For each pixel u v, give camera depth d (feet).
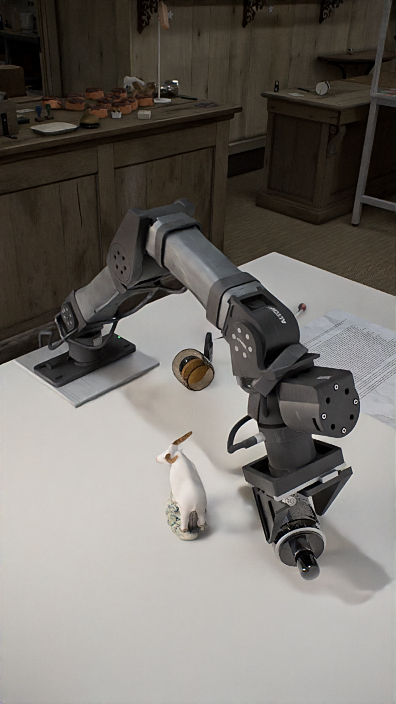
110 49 14.050
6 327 8.906
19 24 26.477
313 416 2.078
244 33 15.945
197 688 2.137
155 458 3.130
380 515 2.846
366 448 3.245
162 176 10.005
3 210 8.163
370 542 2.709
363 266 12.469
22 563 2.560
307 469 2.330
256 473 2.382
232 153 17.085
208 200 11.034
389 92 13.044
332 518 2.821
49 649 2.242
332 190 14.544
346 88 14.971
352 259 12.758
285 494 2.296
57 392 3.551
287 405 2.177
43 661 2.203
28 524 2.738
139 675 2.170
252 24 16.029
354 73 20.210
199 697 2.111
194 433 3.308
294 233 13.926
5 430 3.282
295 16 17.102
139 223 2.557
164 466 3.082
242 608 2.410
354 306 4.625
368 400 3.609
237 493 2.938
